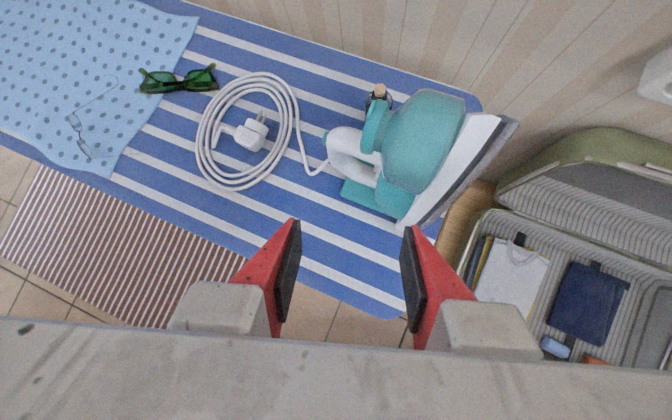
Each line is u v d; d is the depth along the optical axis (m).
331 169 0.462
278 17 0.541
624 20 0.310
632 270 0.763
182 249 1.391
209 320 0.052
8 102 0.544
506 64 0.430
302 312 1.300
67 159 0.513
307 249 0.449
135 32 0.534
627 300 0.768
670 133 0.429
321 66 0.487
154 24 0.531
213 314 0.053
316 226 0.453
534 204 0.728
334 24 0.497
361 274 0.436
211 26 0.520
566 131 0.519
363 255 0.439
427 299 0.071
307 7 0.485
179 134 0.499
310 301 1.302
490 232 0.827
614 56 0.352
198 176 0.485
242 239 0.463
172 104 0.508
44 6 0.565
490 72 0.458
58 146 0.519
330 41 0.546
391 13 0.426
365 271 0.436
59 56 0.545
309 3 0.474
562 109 0.472
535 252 0.755
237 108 0.494
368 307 0.429
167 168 0.493
